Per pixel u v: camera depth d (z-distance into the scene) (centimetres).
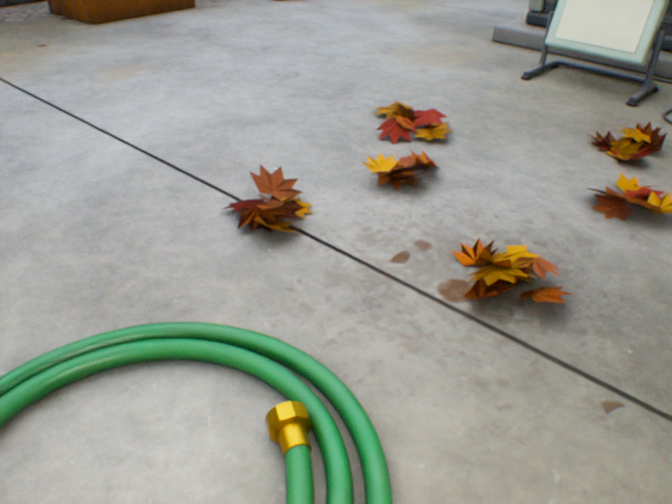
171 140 103.2
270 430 46.8
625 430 50.5
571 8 133.5
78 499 43.6
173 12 200.4
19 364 55.6
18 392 49.9
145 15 194.0
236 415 51.1
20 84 129.5
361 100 124.0
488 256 67.7
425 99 125.7
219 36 170.9
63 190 86.3
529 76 141.1
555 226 80.6
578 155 102.1
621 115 121.0
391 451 48.3
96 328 60.3
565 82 140.0
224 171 92.9
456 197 87.2
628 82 142.1
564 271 71.3
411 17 201.4
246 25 184.3
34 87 127.7
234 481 45.5
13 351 57.0
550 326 62.4
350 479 44.0
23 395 50.0
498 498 44.7
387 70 144.0
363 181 91.0
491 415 51.8
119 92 125.4
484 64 151.5
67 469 45.8
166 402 52.2
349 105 121.1
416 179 88.2
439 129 106.6
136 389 53.4
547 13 168.7
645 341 60.6
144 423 50.1
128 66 142.6
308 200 85.3
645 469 47.1
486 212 83.5
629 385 55.2
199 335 57.7
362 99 124.6
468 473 46.6
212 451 47.8
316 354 58.0
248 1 220.5
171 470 46.1
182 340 56.2
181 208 82.4
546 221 81.8
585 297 66.9
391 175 90.4
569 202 86.8
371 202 85.2
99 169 92.6
